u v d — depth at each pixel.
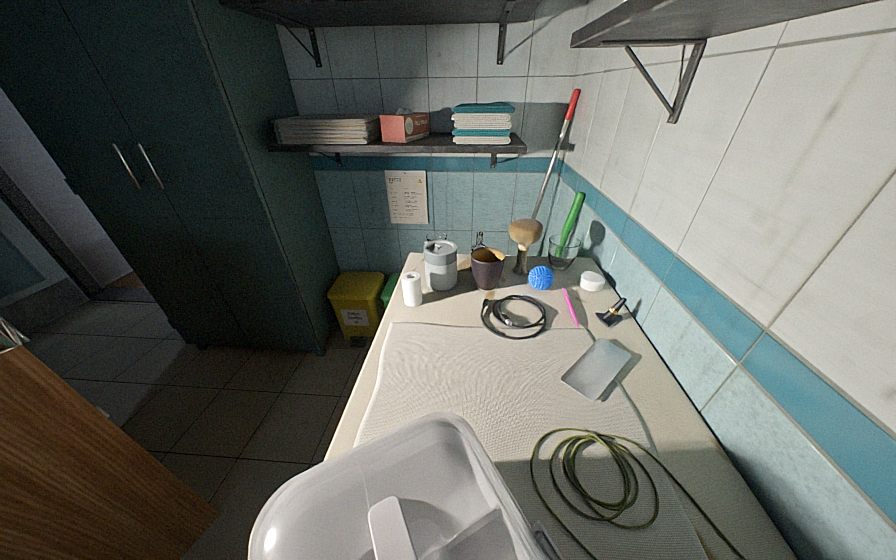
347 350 1.643
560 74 1.144
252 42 1.010
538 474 0.390
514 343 0.592
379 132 1.155
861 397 0.278
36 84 0.921
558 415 0.460
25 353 0.552
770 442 0.360
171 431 1.258
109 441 0.694
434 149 0.988
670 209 0.557
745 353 0.397
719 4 0.280
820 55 0.322
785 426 0.344
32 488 0.598
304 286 1.380
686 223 0.514
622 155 0.745
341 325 1.622
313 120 0.985
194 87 0.891
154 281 1.347
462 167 1.367
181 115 0.939
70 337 1.748
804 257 0.330
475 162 1.350
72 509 0.660
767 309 0.369
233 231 1.165
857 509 0.278
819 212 0.317
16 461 0.571
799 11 0.309
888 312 0.262
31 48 0.867
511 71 1.151
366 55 1.158
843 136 0.299
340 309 1.547
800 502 0.326
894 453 0.256
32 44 0.861
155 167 1.044
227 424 1.282
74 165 1.061
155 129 0.969
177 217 1.152
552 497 0.368
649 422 0.451
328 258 1.602
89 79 0.903
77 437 0.642
